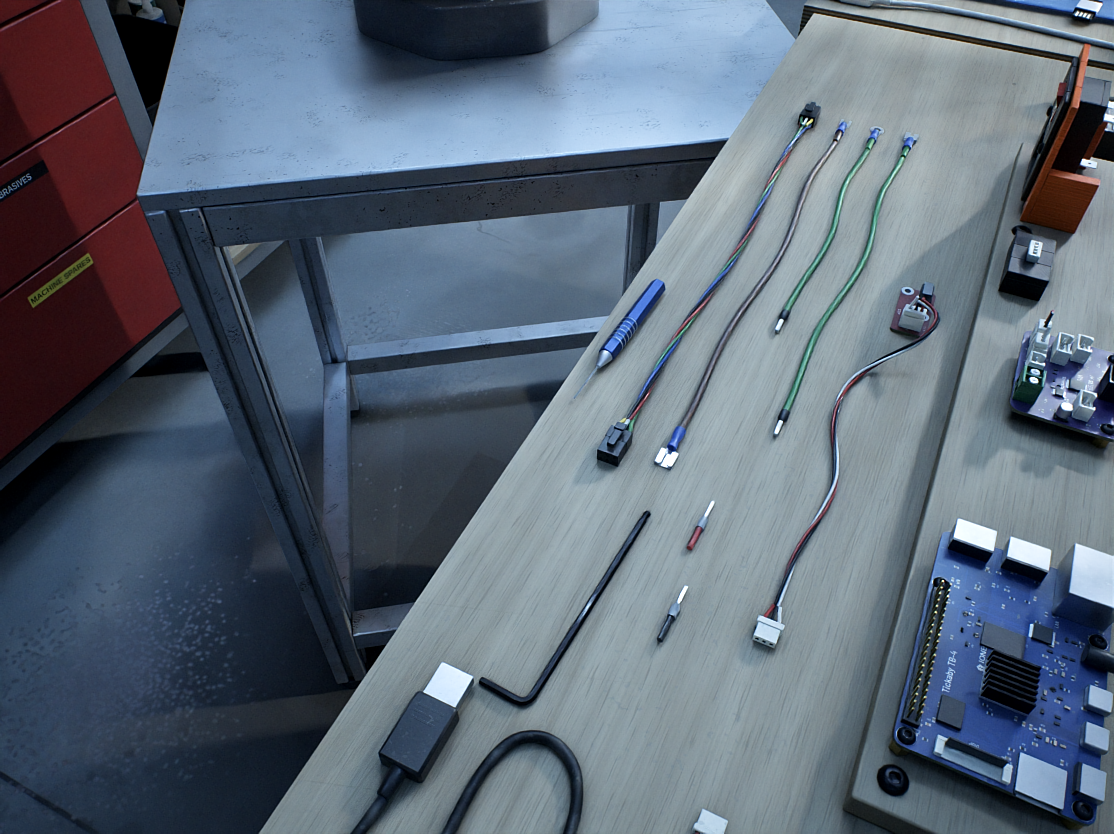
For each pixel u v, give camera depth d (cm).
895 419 37.7
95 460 150.3
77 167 121.4
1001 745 26.4
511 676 30.0
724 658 30.4
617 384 39.2
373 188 66.4
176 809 112.2
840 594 32.1
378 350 147.9
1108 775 26.6
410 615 31.5
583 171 68.7
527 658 30.4
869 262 44.9
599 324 152.1
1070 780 25.7
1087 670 28.0
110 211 128.6
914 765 26.8
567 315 174.8
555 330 151.1
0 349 119.8
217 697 122.2
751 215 47.6
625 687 29.7
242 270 161.4
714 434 37.2
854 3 64.8
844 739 28.5
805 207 48.0
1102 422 34.9
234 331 74.0
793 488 35.3
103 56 120.8
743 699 29.4
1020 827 25.6
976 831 25.5
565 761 27.8
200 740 118.1
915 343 38.9
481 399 159.6
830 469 35.9
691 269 44.5
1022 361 37.2
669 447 36.5
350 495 130.4
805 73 58.0
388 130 69.3
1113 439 34.4
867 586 32.3
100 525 141.4
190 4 84.6
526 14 75.1
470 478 147.5
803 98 55.9
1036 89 56.6
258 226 67.3
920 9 64.4
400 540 139.4
